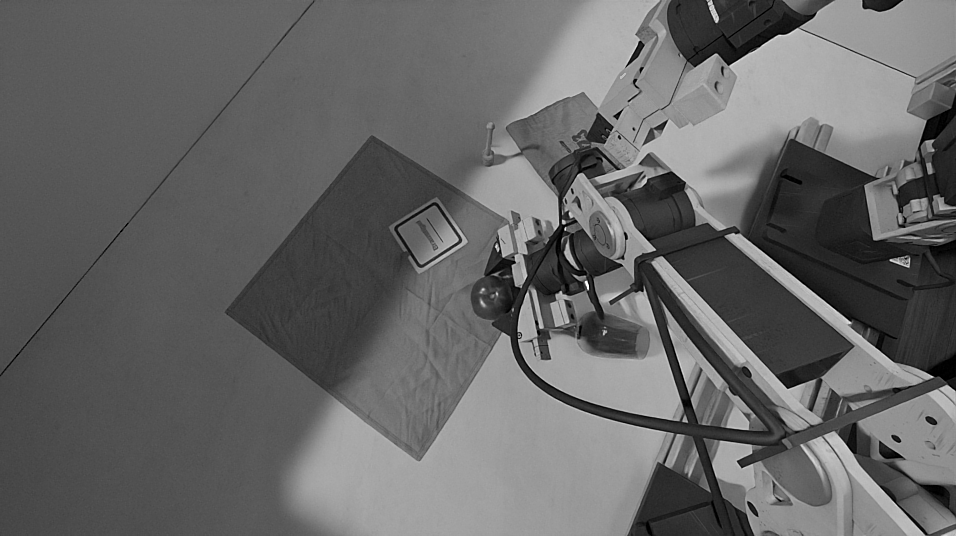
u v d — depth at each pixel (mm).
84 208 527
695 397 501
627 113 231
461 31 684
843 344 202
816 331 210
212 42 571
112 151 523
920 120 643
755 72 665
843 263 524
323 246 584
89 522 493
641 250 277
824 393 503
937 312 1476
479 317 558
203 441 517
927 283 1504
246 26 606
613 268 394
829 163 572
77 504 498
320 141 629
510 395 533
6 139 421
